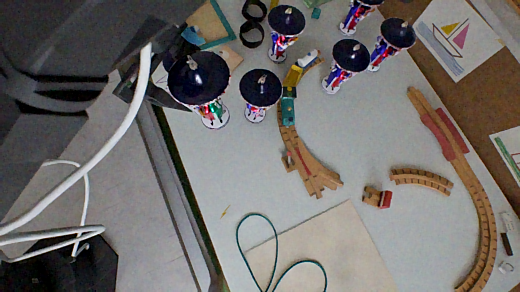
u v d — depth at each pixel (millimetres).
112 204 571
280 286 553
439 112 695
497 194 659
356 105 705
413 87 722
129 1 78
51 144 116
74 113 111
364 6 682
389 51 656
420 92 725
